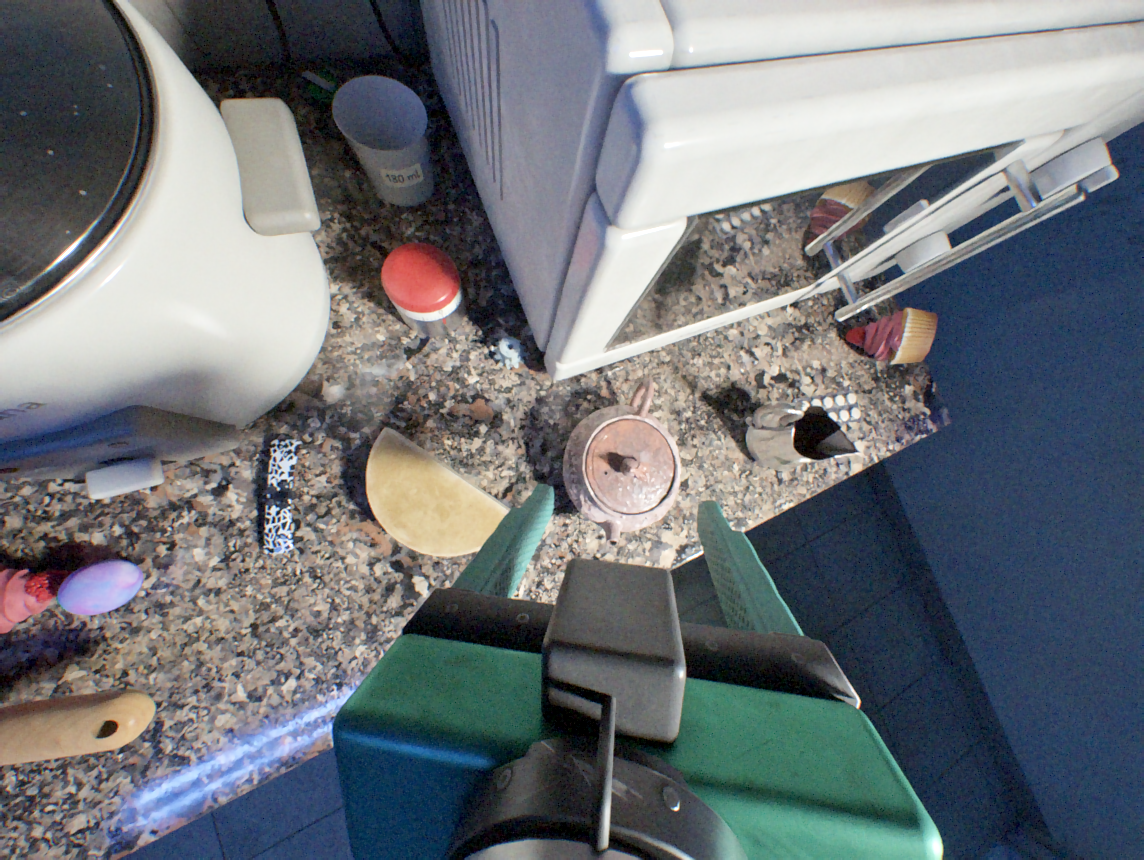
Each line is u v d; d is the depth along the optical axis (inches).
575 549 13.48
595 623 3.27
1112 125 9.64
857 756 3.03
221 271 7.68
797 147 5.17
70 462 8.01
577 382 14.55
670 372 15.51
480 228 14.73
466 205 14.76
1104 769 43.90
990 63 5.77
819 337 17.55
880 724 52.46
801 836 2.65
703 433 15.38
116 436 7.62
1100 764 44.10
